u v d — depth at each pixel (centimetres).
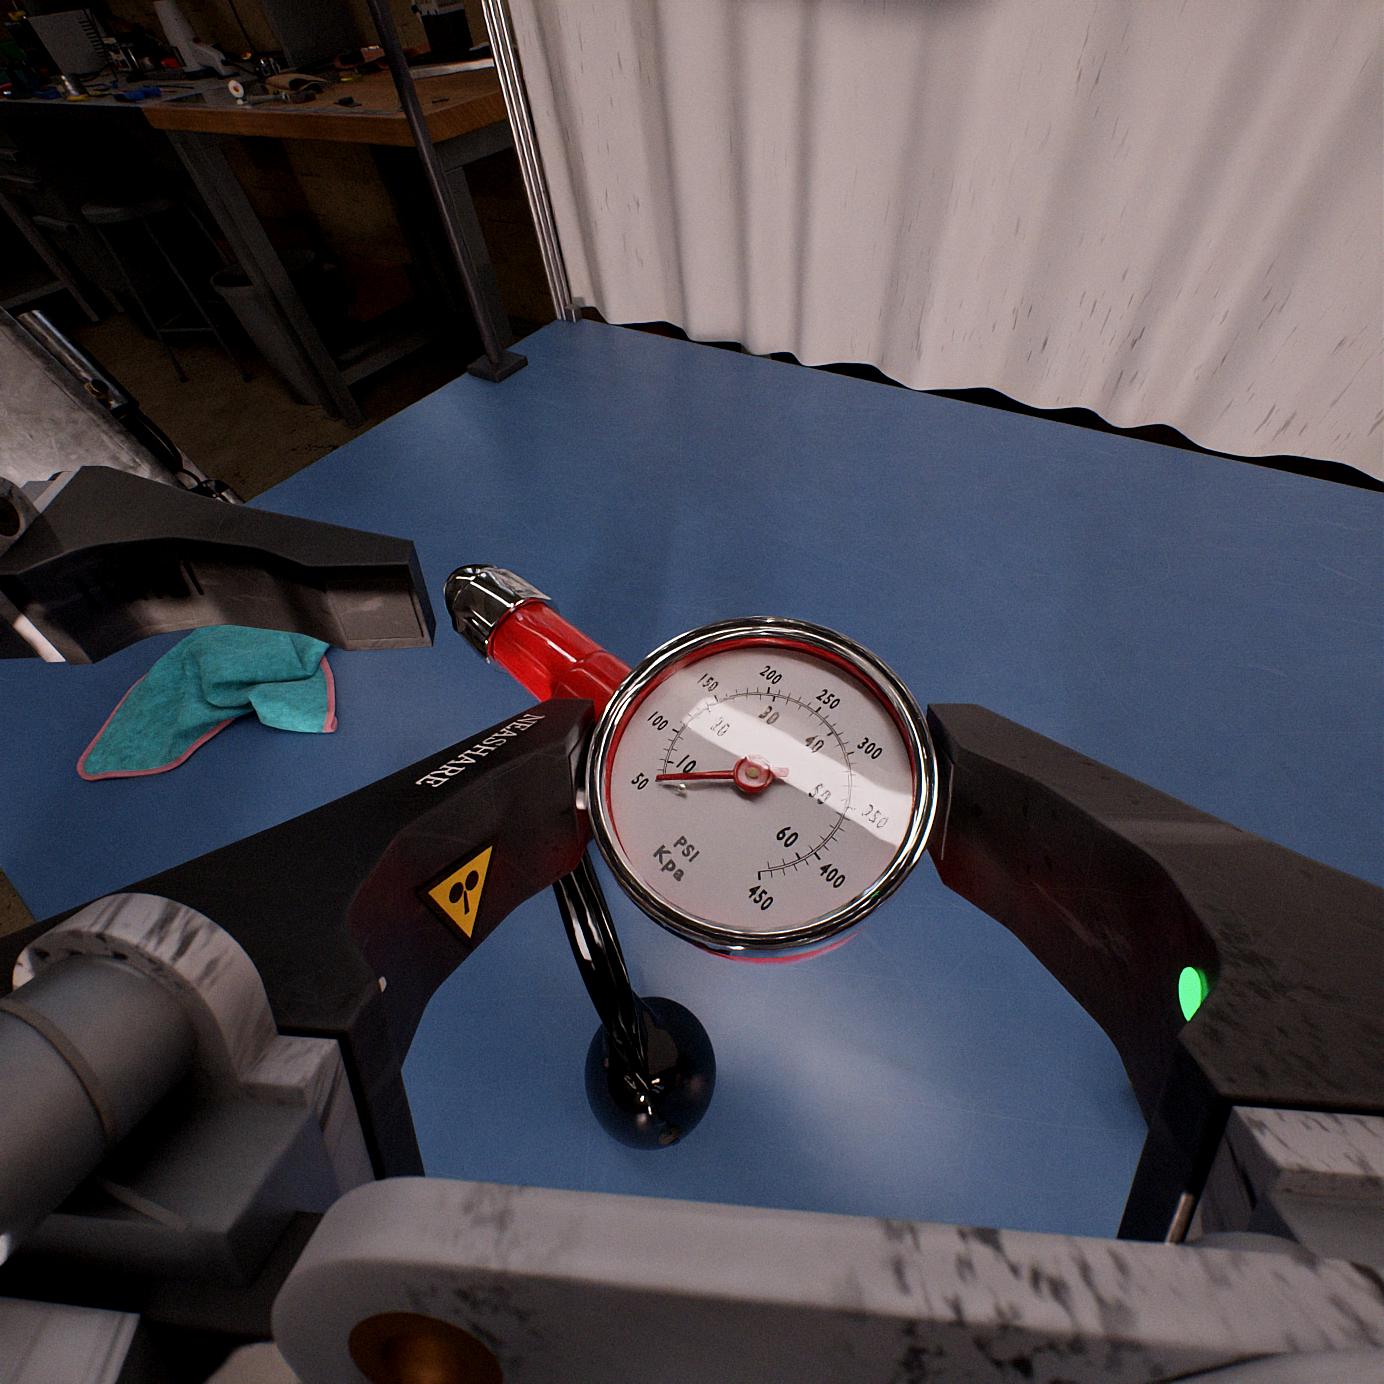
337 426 234.4
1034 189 56.2
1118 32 46.7
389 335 240.8
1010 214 57.8
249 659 49.6
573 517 62.5
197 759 47.8
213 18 228.3
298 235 272.2
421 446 74.1
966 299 63.8
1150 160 50.2
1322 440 56.0
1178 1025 6.1
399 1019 7.4
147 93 171.7
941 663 46.8
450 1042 33.9
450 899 8.6
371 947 6.8
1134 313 57.9
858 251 67.7
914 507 58.4
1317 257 47.5
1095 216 53.9
